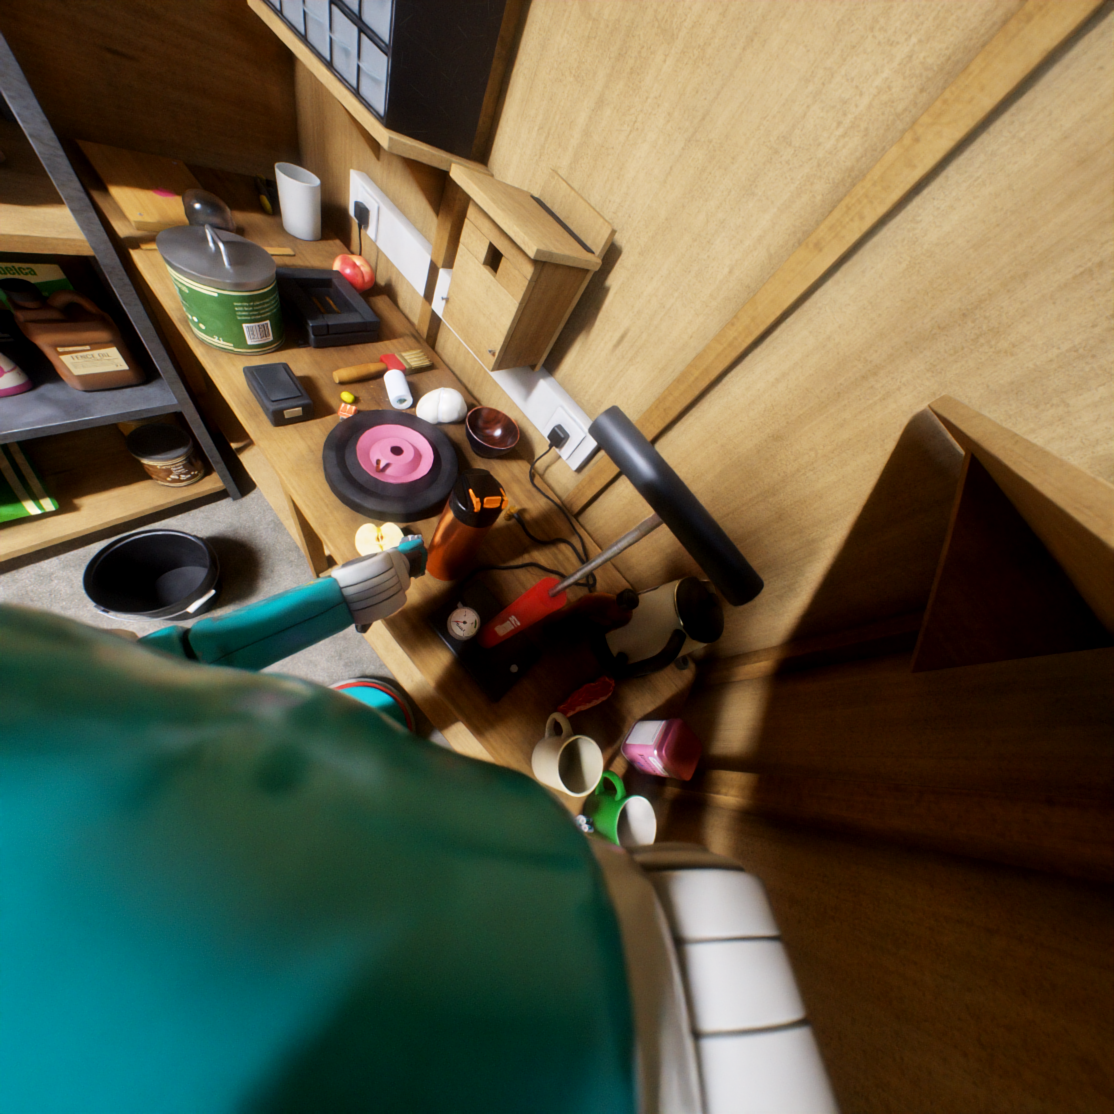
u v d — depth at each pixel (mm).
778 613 631
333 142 737
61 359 605
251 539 1136
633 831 476
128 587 849
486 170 539
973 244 292
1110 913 193
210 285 446
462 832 57
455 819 59
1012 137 250
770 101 326
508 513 674
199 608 924
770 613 642
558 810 79
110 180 544
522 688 550
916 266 324
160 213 569
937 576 347
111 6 500
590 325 591
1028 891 225
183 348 930
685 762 509
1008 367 315
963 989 211
